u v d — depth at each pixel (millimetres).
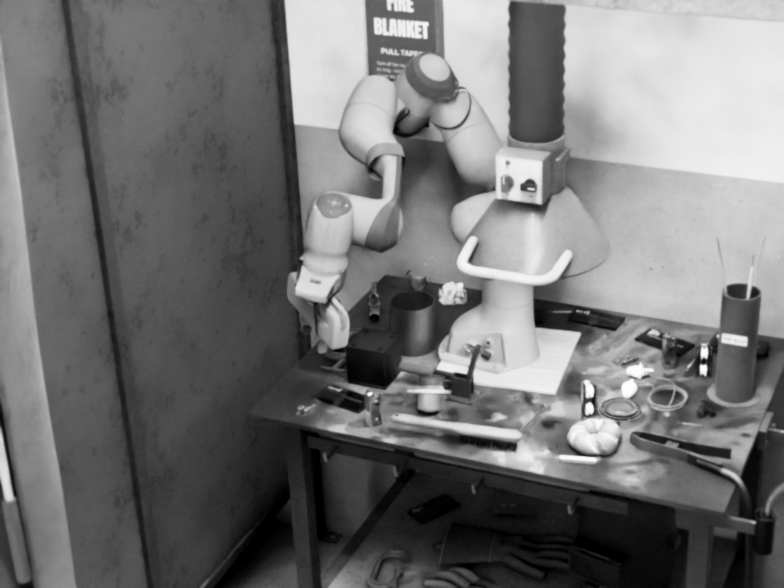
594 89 3171
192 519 3392
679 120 3122
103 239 2857
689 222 3216
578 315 3338
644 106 3141
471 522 3562
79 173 2777
